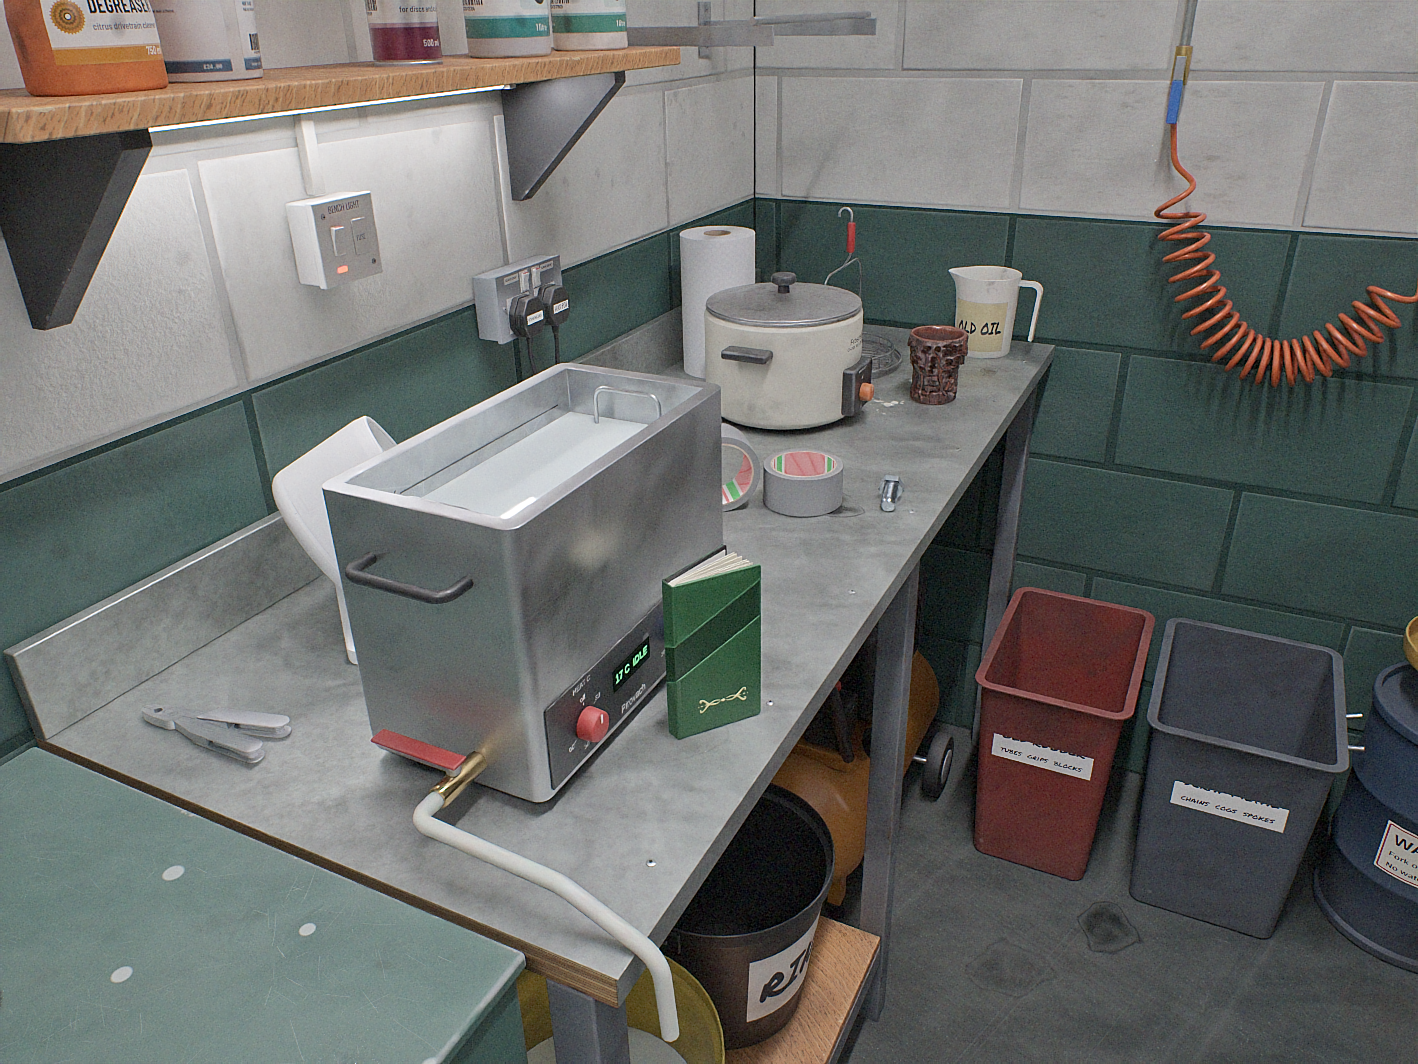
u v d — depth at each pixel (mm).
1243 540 1918
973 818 2105
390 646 821
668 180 1756
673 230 1804
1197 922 1859
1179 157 1713
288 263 1087
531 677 769
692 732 912
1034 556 2115
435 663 804
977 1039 1659
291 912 723
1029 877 1961
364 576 752
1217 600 1986
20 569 896
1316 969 1765
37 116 647
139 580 1001
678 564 953
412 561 768
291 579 1146
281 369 1105
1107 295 1849
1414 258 1626
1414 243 1618
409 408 1292
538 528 737
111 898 738
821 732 1754
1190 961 1785
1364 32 1541
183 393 1006
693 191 1839
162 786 868
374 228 1126
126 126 699
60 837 793
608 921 705
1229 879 1794
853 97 1904
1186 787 1749
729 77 1883
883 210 1964
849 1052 1643
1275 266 1715
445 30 1228
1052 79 1749
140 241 939
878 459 1455
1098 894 1921
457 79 971
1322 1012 1691
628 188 1646
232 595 1079
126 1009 655
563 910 741
